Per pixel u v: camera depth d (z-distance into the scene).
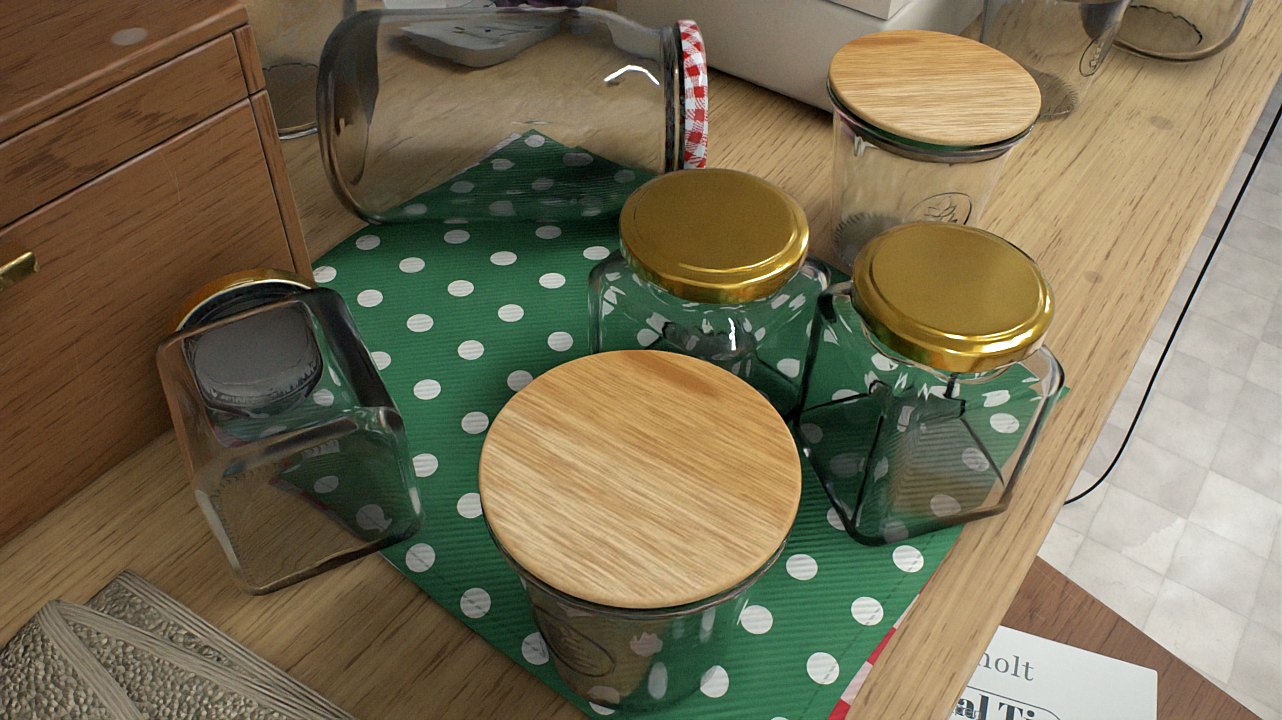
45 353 0.357
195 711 0.325
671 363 0.320
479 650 0.356
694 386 0.313
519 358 0.451
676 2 0.598
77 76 0.325
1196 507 1.333
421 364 0.447
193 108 0.362
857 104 0.427
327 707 0.332
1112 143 0.580
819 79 0.572
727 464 0.293
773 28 0.570
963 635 0.364
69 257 0.348
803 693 0.345
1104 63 0.641
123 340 0.382
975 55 0.459
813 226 0.521
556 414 0.305
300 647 0.355
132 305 0.378
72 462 0.387
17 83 0.322
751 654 0.355
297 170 0.544
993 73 0.448
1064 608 0.710
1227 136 0.589
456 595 0.368
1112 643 0.692
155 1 0.360
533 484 0.287
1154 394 1.471
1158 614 1.222
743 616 0.365
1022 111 0.427
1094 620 0.704
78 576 0.371
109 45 0.338
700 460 0.294
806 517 0.395
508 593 0.369
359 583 0.373
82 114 0.329
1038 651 0.580
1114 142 0.580
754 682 0.347
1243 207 1.787
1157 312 0.484
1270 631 1.208
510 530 0.276
